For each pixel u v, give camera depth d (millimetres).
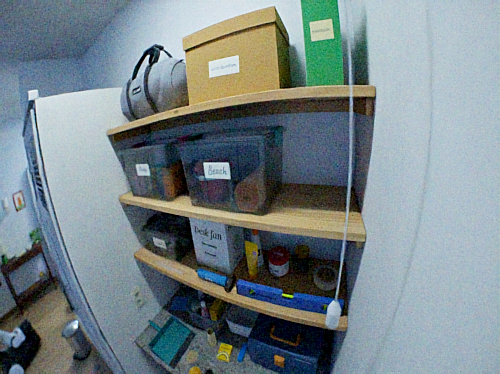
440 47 110
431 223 147
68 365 1366
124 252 995
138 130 1052
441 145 129
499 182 55
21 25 559
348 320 570
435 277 126
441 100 123
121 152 969
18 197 1962
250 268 822
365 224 487
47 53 1007
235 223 636
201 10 816
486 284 59
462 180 97
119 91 919
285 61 608
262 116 840
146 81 688
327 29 401
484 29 52
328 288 710
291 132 803
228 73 554
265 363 858
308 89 438
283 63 572
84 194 767
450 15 84
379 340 251
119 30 1090
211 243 879
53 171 610
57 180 630
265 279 828
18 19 506
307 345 777
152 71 688
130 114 821
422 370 109
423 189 169
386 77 290
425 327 126
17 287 1807
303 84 729
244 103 518
